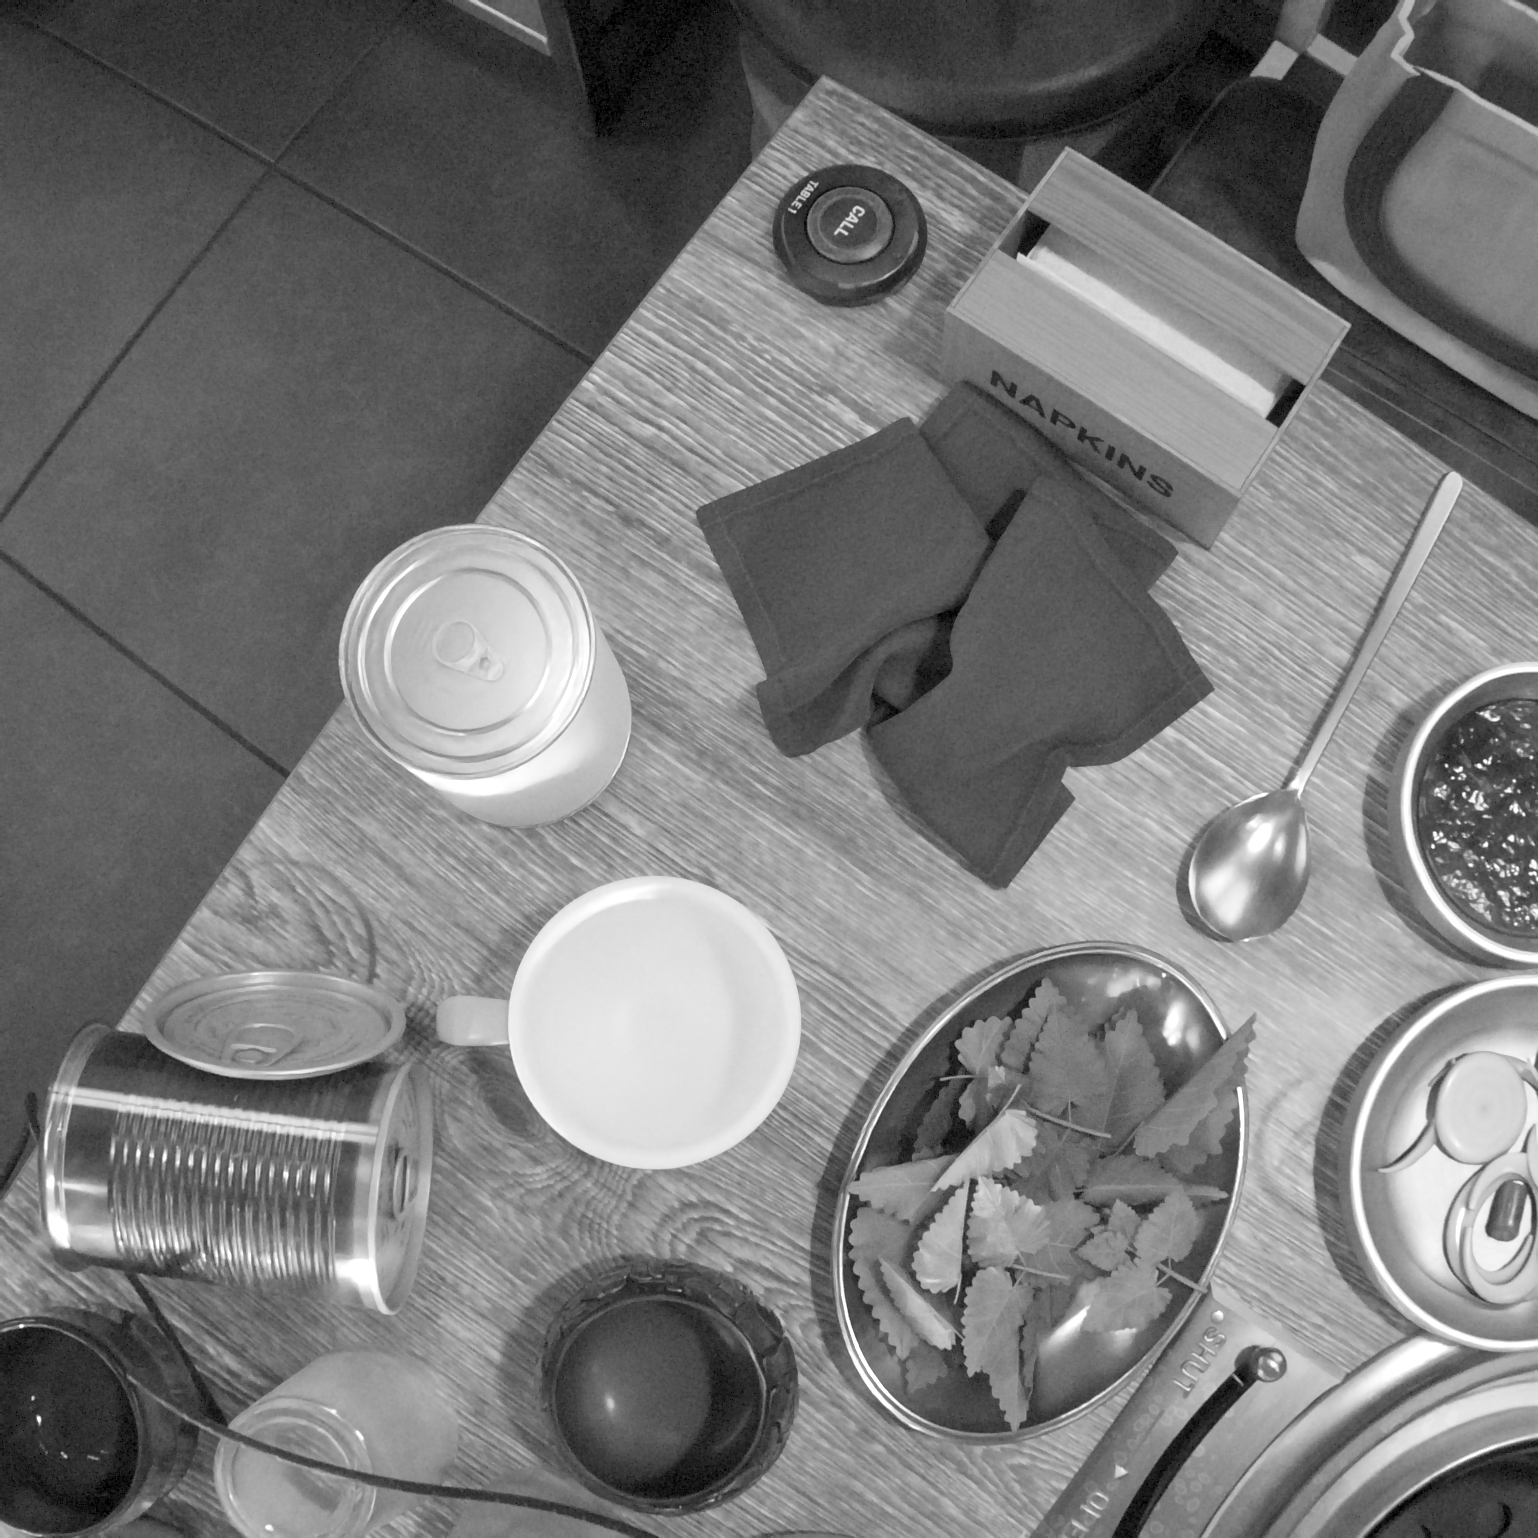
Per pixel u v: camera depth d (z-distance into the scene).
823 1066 0.663
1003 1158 0.620
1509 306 0.919
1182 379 0.637
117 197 1.532
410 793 0.688
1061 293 0.645
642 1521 0.637
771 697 0.666
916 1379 0.625
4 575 1.474
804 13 1.037
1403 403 1.000
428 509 1.464
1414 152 0.860
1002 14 1.027
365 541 1.462
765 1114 0.601
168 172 1.534
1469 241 0.898
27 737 1.448
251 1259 0.586
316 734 1.437
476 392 1.480
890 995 0.666
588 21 1.354
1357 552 0.687
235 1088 0.596
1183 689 0.679
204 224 1.522
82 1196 0.582
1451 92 0.803
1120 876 0.670
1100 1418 0.636
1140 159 1.188
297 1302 0.656
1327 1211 0.645
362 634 0.587
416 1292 0.655
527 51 1.536
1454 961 0.658
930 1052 0.647
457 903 0.680
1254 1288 0.641
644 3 1.539
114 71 1.557
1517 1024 0.643
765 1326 0.602
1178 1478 0.628
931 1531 0.631
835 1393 0.642
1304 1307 0.639
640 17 1.536
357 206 1.517
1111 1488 0.629
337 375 1.489
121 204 1.531
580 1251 0.655
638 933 0.653
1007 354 0.647
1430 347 1.001
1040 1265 0.635
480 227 1.507
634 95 1.522
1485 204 0.869
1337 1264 0.641
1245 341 0.639
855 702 0.665
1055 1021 0.640
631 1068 0.658
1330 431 0.696
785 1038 0.606
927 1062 0.648
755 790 0.682
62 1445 0.638
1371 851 0.667
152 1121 0.586
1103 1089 0.636
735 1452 0.626
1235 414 0.634
